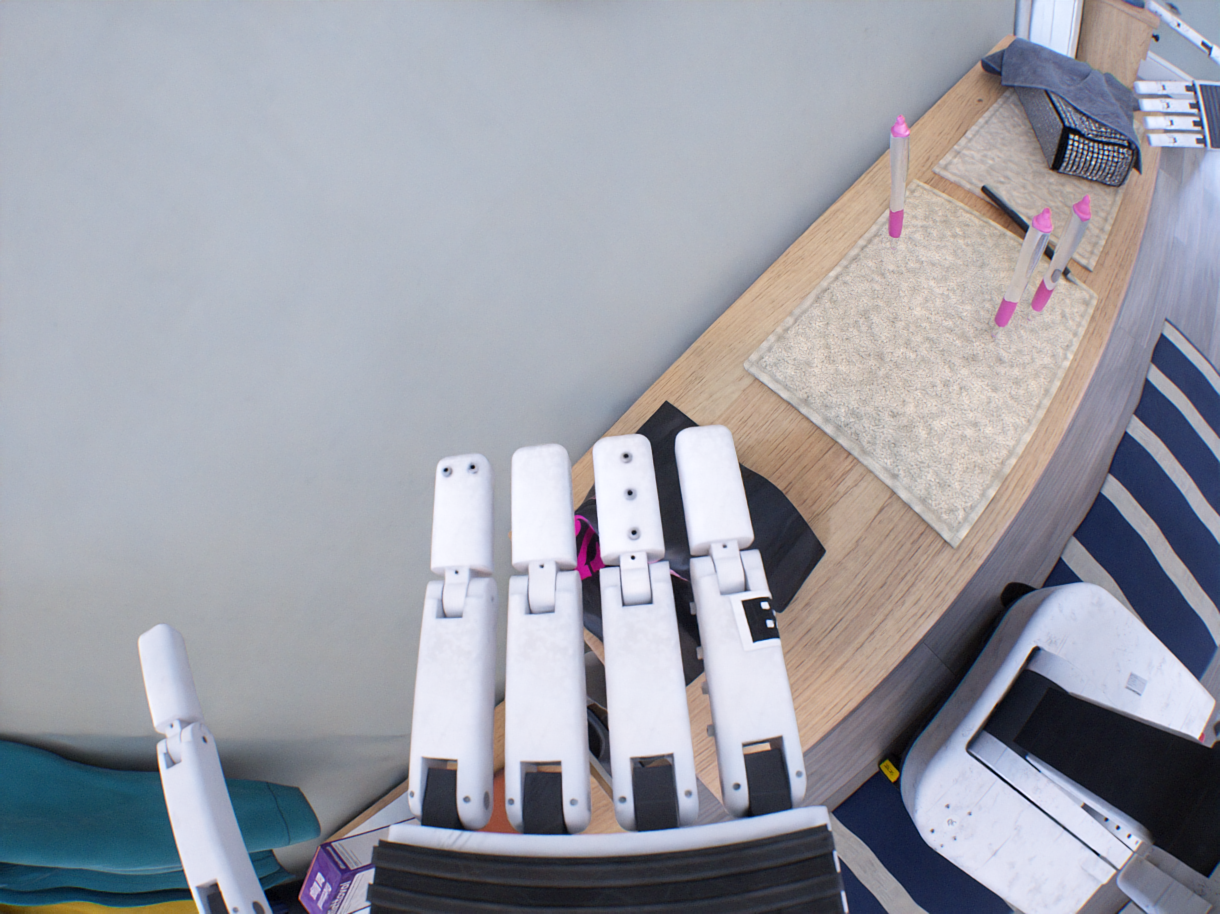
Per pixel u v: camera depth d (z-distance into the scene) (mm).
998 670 534
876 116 379
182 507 219
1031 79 264
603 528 105
